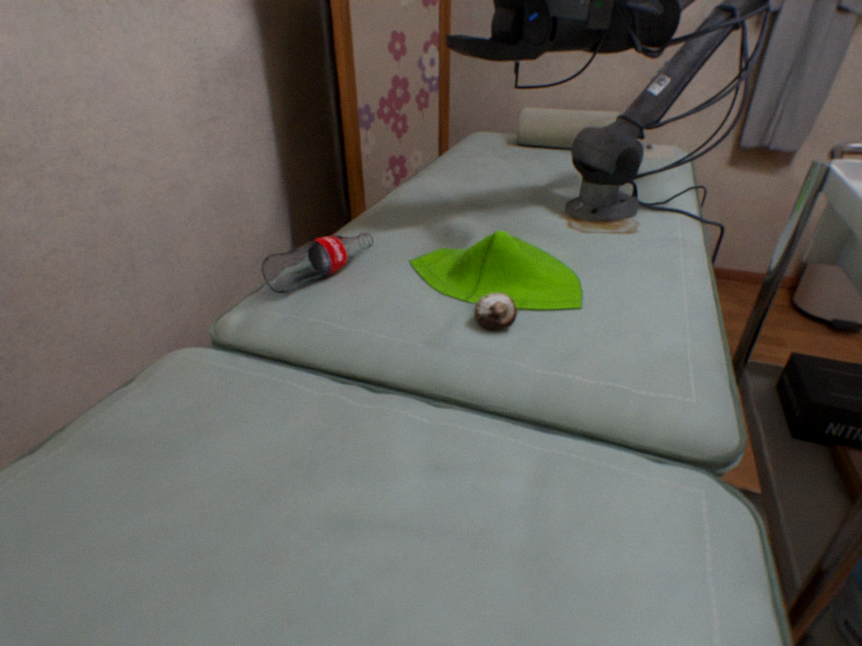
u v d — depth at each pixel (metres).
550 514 0.390
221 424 0.472
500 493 0.406
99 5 0.896
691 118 1.931
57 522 0.387
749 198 1.998
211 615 0.329
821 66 1.680
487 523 0.383
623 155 0.821
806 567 0.572
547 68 2.011
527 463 0.434
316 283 0.706
